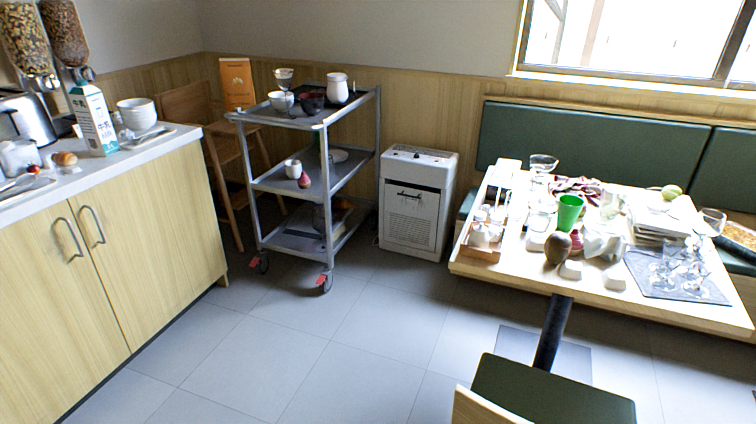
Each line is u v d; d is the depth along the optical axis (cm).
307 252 223.3
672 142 192.9
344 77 203.5
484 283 229.4
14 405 133.0
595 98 203.0
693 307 109.3
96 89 144.9
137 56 225.8
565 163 214.1
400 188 229.3
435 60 221.0
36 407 139.6
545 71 214.2
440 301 217.5
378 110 235.8
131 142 161.7
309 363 182.7
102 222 148.7
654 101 195.1
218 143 258.4
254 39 252.0
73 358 148.5
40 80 162.8
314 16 232.5
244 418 160.3
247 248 255.4
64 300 141.4
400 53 225.6
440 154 226.4
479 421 78.2
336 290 223.7
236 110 191.2
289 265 241.6
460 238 135.4
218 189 296.0
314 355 186.5
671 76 196.7
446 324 203.7
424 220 233.3
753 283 175.6
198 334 196.1
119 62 217.1
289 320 204.5
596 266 123.7
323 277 214.6
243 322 203.0
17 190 127.9
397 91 236.0
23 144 150.3
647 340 196.7
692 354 189.9
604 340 196.3
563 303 157.4
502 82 213.6
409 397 169.1
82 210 141.1
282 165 232.6
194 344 190.9
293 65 251.0
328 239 208.7
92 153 152.2
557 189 160.8
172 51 245.7
